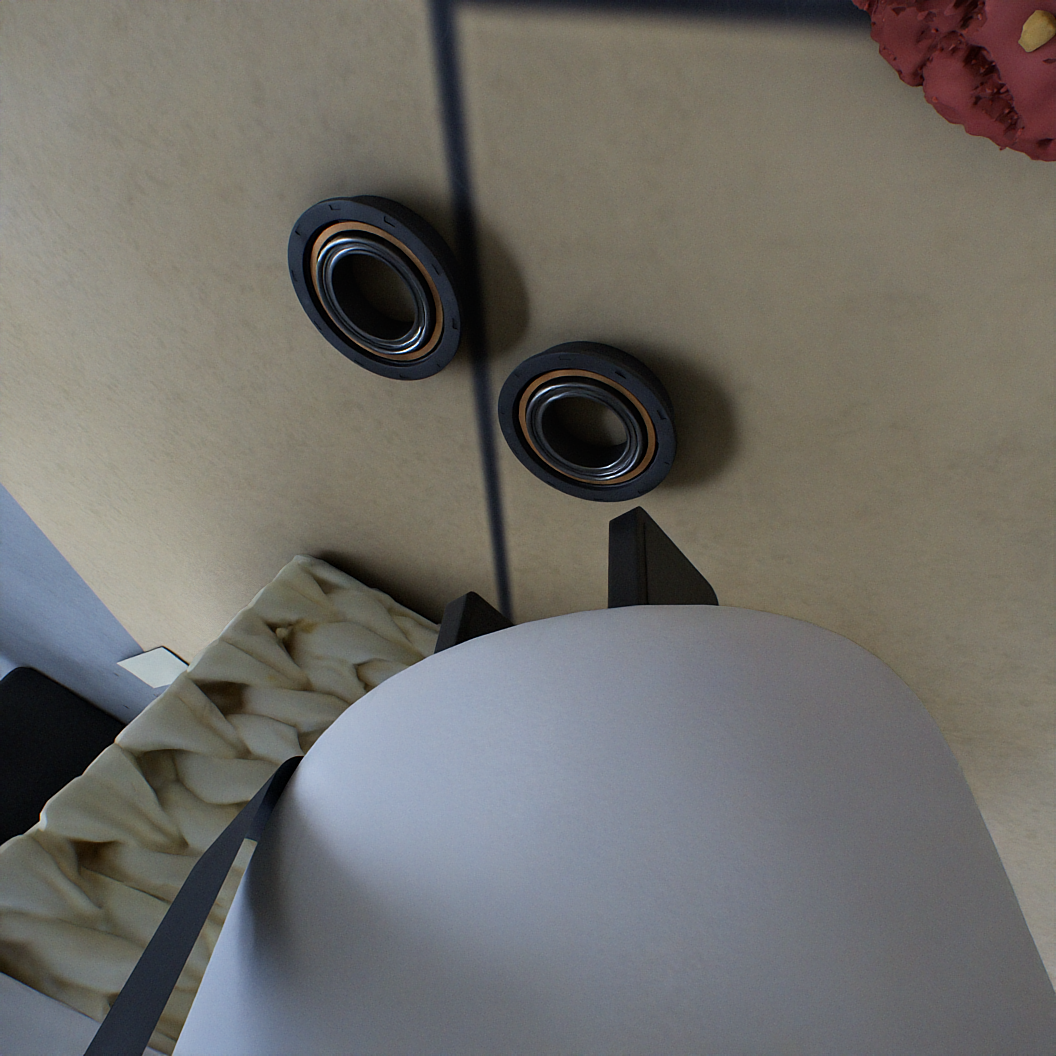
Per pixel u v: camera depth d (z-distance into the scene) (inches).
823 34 3.12
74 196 5.62
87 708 20.31
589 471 5.30
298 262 4.86
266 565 9.21
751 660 2.01
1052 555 4.61
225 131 4.65
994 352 3.83
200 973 5.78
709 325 4.35
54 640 16.64
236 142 4.68
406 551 7.63
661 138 3.68
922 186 3.40
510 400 5.05
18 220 6.09
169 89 4.58
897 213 3.52
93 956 5.44
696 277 4.16
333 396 6.20
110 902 5.82
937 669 5.81
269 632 7.51
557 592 7.10
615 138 3.77
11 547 12.81
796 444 4.74
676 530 5.79
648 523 3.33
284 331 5.84
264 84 4.31
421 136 4.17
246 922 2.14
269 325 5.85
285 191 4.82
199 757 6.68
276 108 4.39
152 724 6.54
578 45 3.52
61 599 13.99
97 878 5.95
